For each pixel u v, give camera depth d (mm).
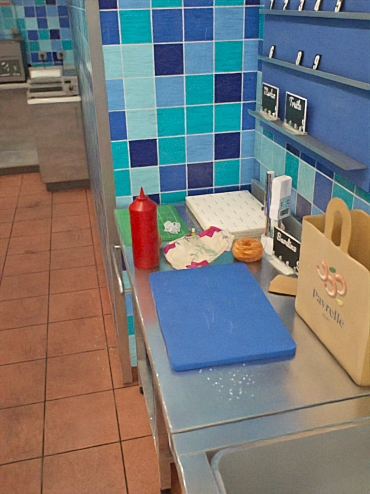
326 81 1293
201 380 1009
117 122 1763
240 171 1951
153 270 1423
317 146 1319
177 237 1611
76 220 3965
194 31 1693
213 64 1754
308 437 879
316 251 1079
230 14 1697
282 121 1593
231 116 1849
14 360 2428
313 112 1383
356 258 1198
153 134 1811
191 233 1642
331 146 1307
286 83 1533
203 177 1926
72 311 2801
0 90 5158
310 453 898
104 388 2238
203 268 1395
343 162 1188
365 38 1104
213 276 1353
